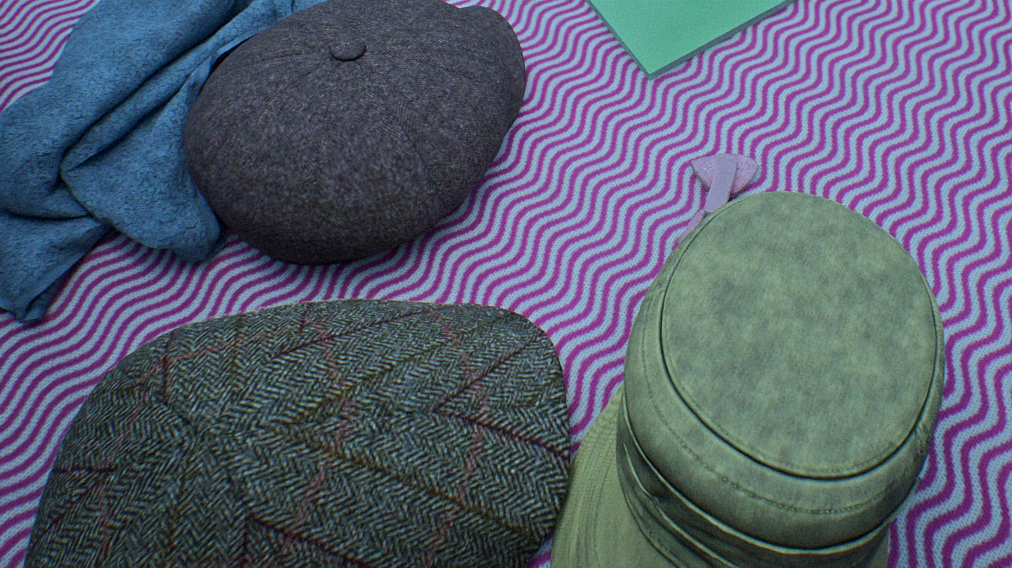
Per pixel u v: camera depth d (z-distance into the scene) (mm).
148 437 449
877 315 476
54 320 598
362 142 565
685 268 490
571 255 615
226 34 677
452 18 663
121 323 595
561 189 649
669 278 492
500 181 655
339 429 462
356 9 647
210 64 628
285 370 474
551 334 579
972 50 726
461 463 481
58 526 443
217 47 672
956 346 569
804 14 756
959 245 614
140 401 467
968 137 671
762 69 718
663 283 490
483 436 494
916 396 446
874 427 429
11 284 589
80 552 431
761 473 410
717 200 616
